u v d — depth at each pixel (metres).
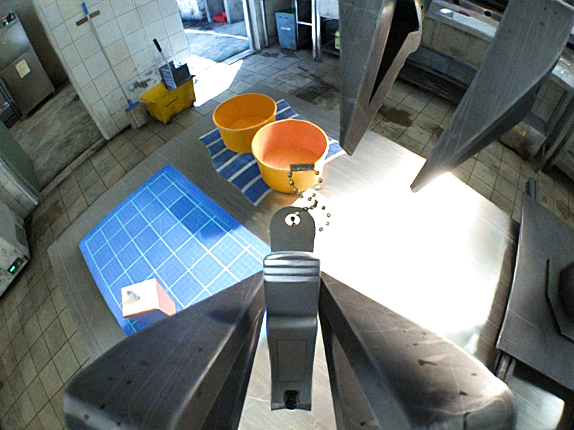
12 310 1.207
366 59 0.068
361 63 0.070
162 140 1.966
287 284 0.064
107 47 1.561
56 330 1.151
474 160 1.628
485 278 0.394
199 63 2.760
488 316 0.356
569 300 0.278
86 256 0.481
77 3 1.112
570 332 0.260
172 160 0.615
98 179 1.807
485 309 0.364
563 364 0.240
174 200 0.541
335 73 2.345
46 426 0.798
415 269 0.420
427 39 1.553
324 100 2.077
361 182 0.533
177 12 1.811
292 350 0.072
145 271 0.455
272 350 0.072
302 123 0.535
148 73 2.014
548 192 1.421
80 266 0.471
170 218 0.517
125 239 0.497
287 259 0.062
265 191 0.535
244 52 2.806
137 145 1.975
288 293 0.065
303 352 0.073
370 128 1.847
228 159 0.595
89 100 1.719
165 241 0.488
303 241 0.101
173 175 0.583
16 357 1.017
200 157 0.610
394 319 0.055
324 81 2.260
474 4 0.065
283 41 2.732
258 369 0.358
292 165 0.111
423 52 2.140
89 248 0.491
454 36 1.375
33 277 1.356
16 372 0.958
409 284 0.407
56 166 2.012
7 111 2.889
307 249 0.100
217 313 0.059
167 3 1.680
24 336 1.109
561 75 0.957
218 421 0.054
